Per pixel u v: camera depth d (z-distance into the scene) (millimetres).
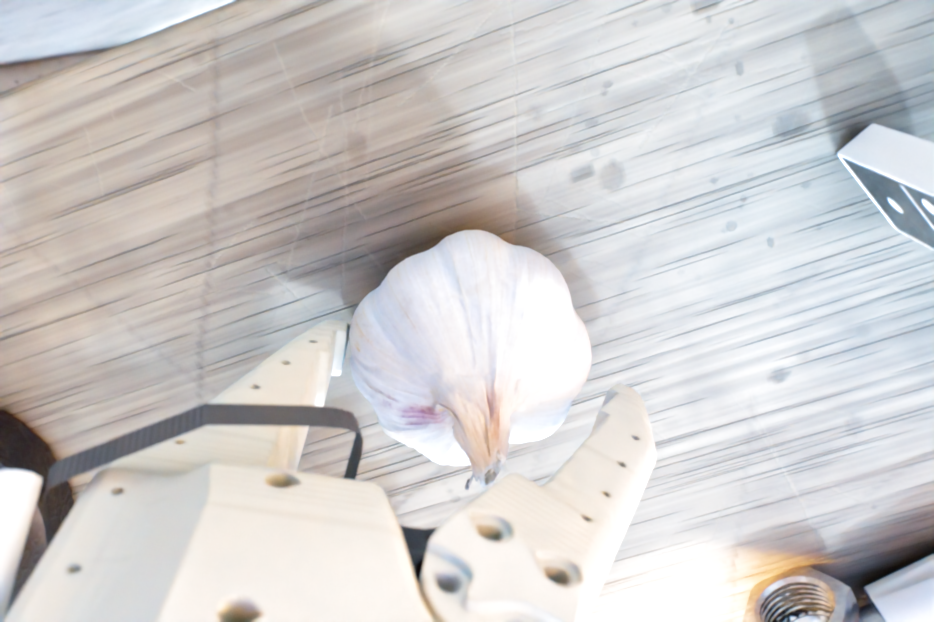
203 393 193
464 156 171
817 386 193
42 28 577
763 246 179
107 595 87
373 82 165
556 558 96
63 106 167
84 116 168
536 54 163
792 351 189
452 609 87
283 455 133
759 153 171
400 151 171
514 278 149
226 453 117
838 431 198
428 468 202
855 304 185
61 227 177
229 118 168
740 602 219
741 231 178
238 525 90
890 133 159
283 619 80
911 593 196
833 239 179
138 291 183
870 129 166
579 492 127
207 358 190
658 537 210
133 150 170
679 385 193
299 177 173
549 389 149
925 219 151
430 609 88
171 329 187
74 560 91
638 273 182
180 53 163
